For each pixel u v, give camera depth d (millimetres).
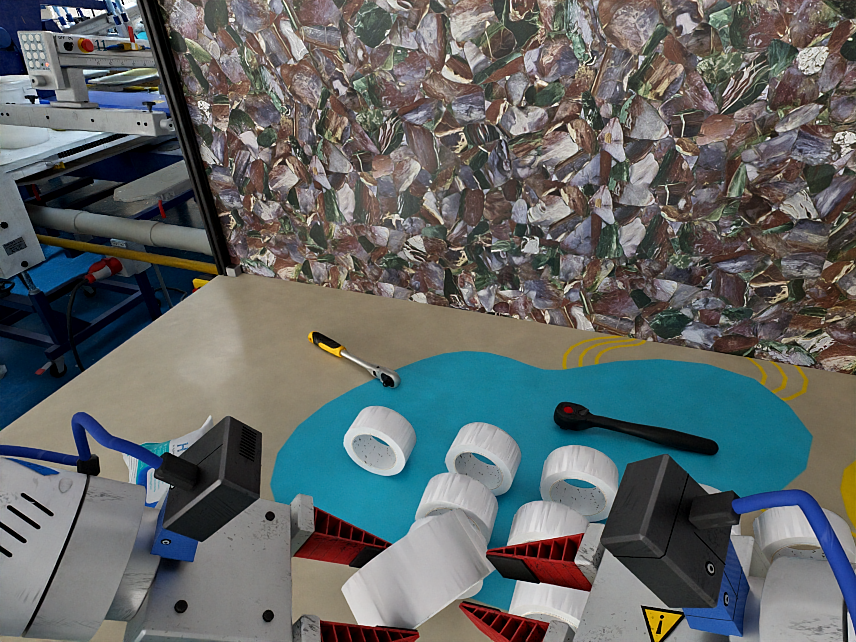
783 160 888
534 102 976
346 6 1001
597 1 860
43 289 3313
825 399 989
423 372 1099
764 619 209
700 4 816
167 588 270
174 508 248
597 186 1018
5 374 2617
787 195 914
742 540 261
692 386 1032
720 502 203
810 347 1042
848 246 924
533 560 338
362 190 1206
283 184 1273
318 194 1254
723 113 882
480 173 1086
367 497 848
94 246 2289
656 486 211
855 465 863
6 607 231
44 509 244
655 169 966
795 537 657
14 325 2983
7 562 229
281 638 285
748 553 254
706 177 943
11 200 2203
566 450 782
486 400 1022
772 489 831
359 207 1233
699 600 201
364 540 386
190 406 1041
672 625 248
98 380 1118
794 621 202
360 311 1299
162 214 2332
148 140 2844
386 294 1346
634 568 211
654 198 993
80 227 2322
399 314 1282
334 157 1185
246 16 1080
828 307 990
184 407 1039
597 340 1166
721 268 1020
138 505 272
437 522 385
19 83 2248
